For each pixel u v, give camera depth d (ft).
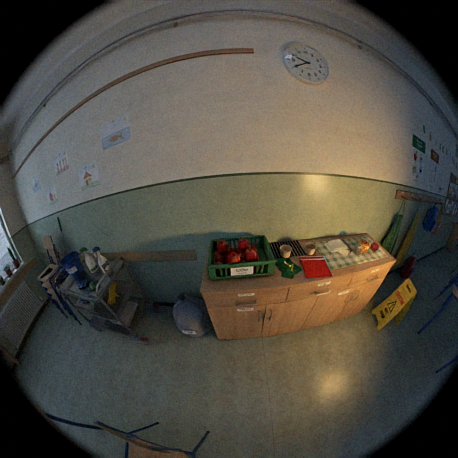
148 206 3.567
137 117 2.466
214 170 3.199
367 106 2.113
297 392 2.558
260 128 2.742
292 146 2.910
